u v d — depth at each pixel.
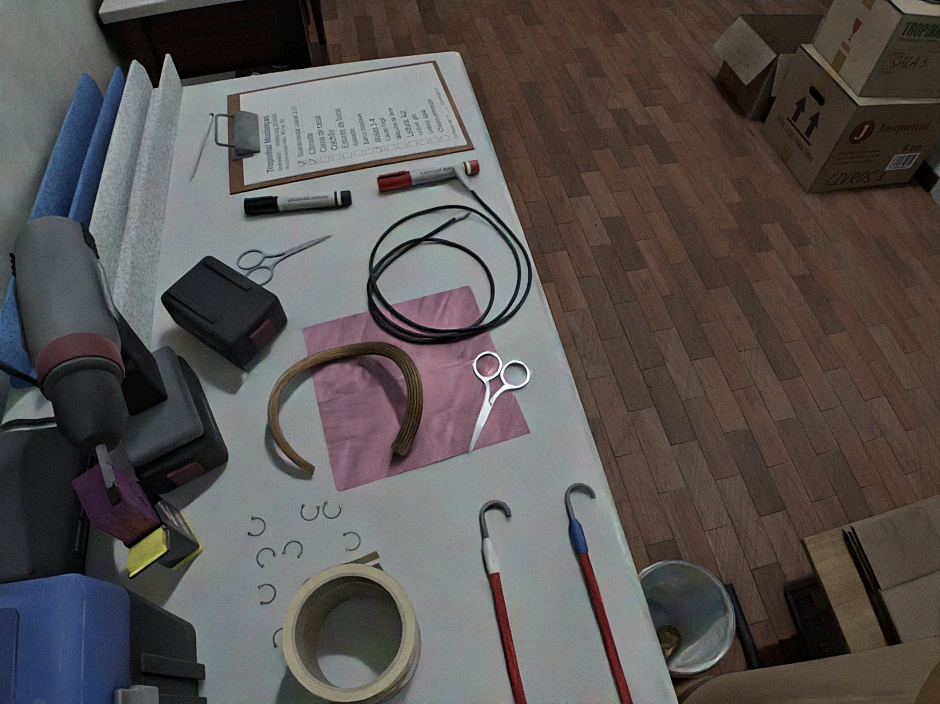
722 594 0.930
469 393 0.573
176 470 0.483
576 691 0.434
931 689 0.326
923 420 1.395
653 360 1.474
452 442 0.545
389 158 0.755
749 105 2.026
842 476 1.311
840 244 1.720
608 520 0.509
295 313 0.621
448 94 0.835
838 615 0.847
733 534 1.237
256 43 1.033
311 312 0.622
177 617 0.421
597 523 0.508
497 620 0.462
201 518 0.499
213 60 1.039
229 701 0.421
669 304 1.572
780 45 2.098
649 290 1.596
